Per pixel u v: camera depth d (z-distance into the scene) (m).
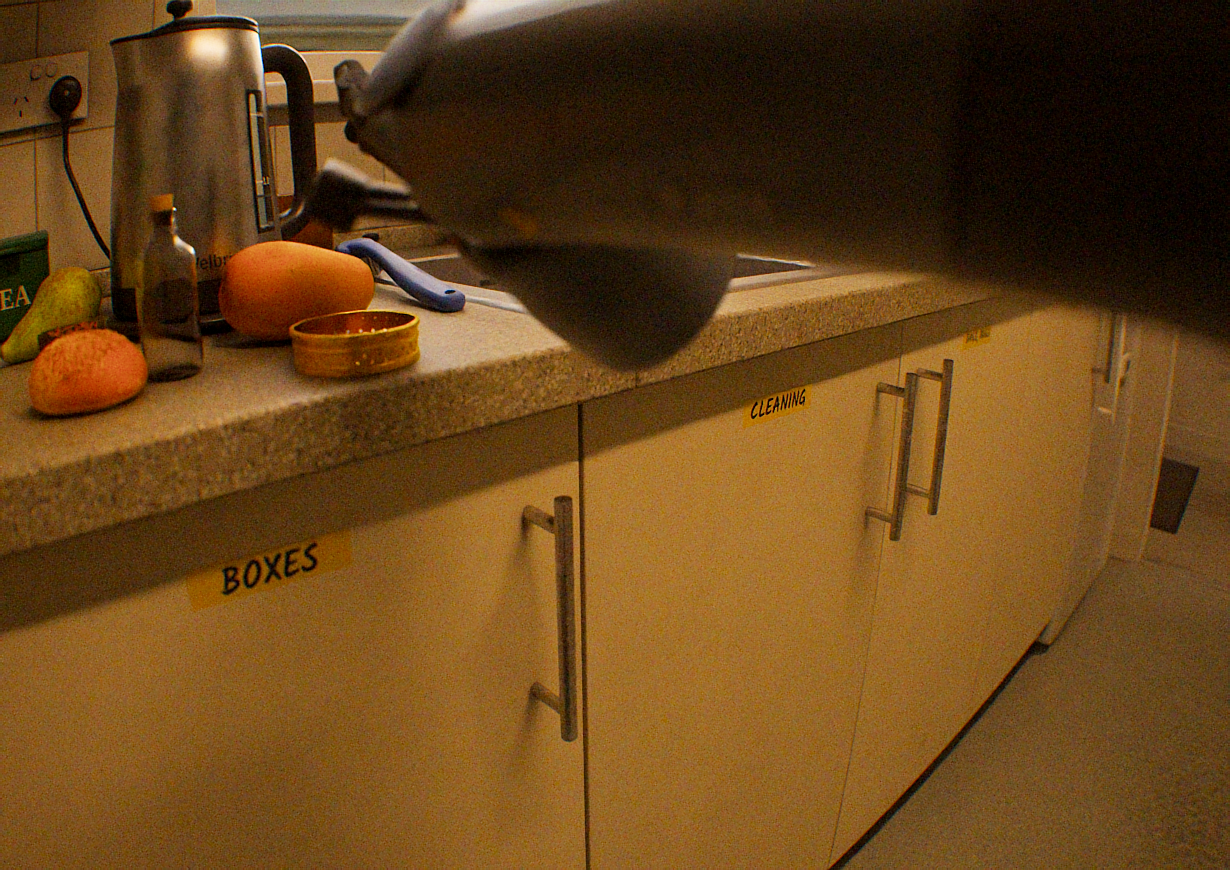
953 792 1.346
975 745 1.465
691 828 0.768
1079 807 1.234
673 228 0.166
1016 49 0.089
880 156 0.114
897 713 1.074
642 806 0.702
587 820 0.658
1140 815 1.166
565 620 0.526
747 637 0.755
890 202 0.118
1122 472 1.952
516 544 0.542
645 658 0.658
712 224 0.155
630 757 0.674
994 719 1.535
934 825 1.271
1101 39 0.079
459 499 0.504
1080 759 1.363
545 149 0.176
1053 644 1.772
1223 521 2.311
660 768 0.707
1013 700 1.587
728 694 0.755
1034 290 0.113
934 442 0.957
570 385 0.517
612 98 0.154
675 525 0.648
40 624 0.335
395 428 0.439
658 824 0.727
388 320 0.504
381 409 0.431
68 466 0.319
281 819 0.454
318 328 0.491
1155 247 0.085
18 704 0.328
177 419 0.371
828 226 0.133
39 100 0.687
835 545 0.833
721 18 0.130
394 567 0.481
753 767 0.822
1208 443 2.913
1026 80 0.089
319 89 0.914
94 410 0.382
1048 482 1.376
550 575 0.568
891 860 1.207
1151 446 2.029
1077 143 0.087
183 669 0.397
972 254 0.114
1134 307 0.098
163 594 0.384
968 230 0.110
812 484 0.776
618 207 0.172
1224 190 0.071
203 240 0.549
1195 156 0.073
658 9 0.143
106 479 0.334
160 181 0.528
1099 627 1.813
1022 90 0.090
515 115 0.179
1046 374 1.245
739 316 0.616
